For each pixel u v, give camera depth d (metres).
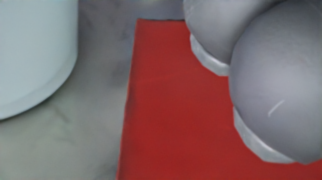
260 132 0.051
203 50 0.069
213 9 0.062
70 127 0.186
